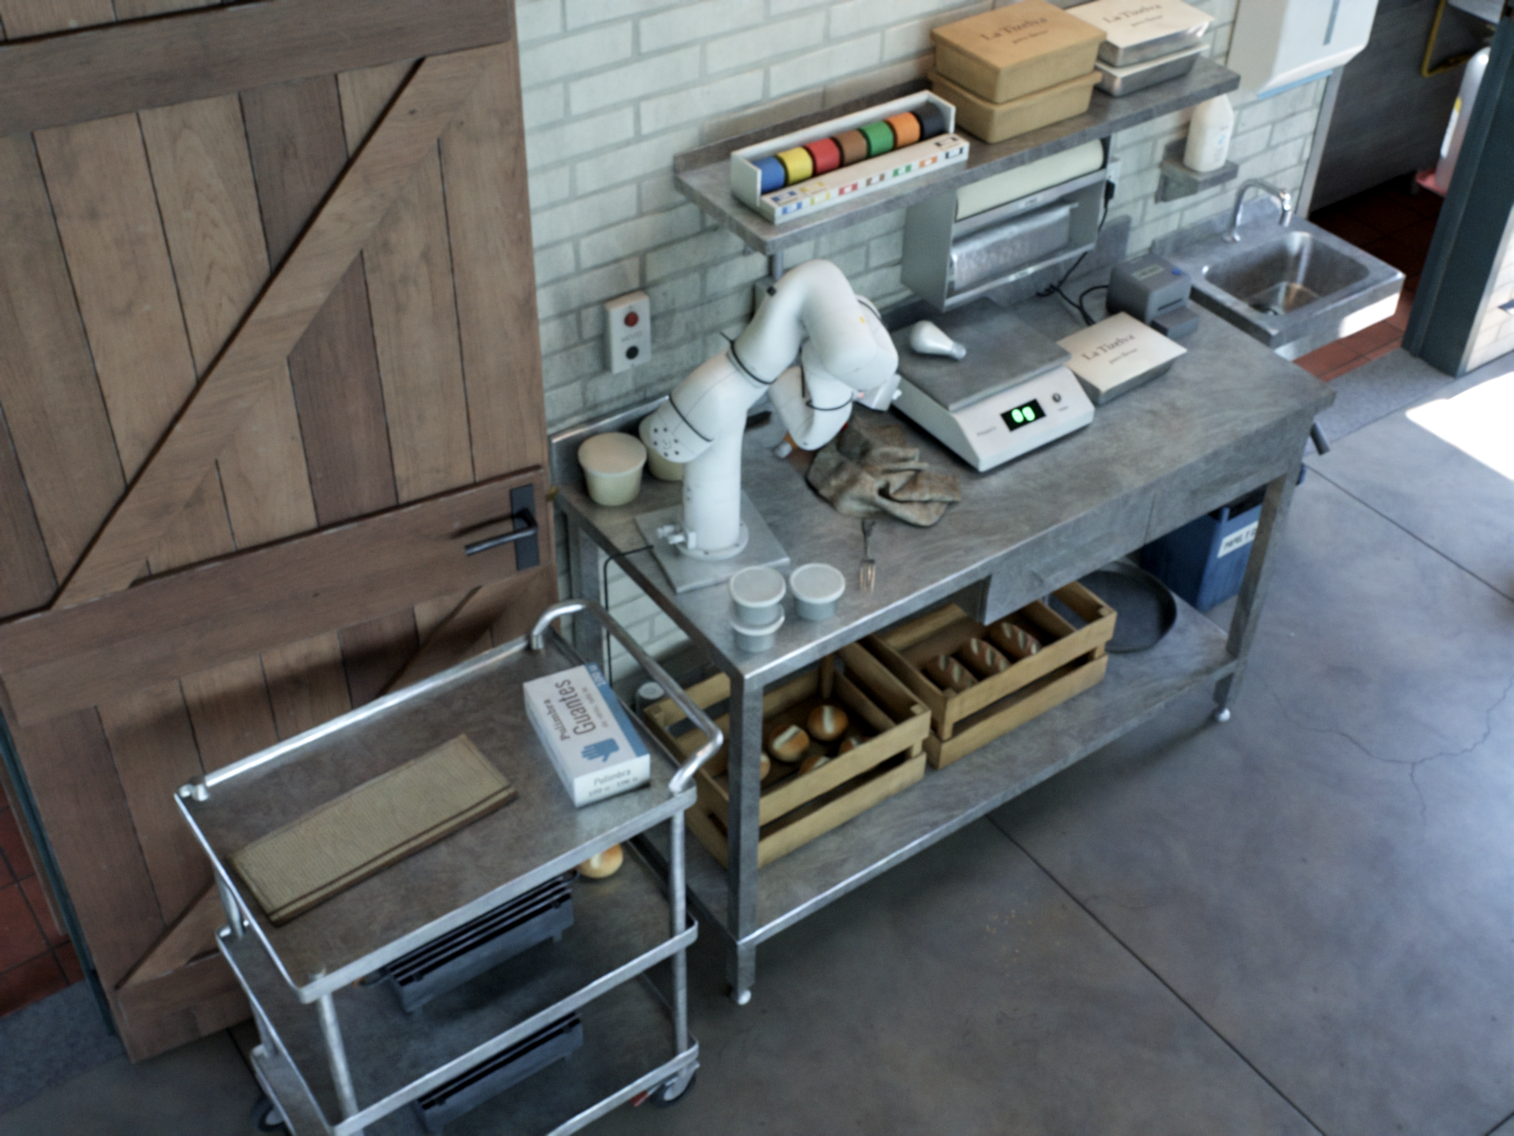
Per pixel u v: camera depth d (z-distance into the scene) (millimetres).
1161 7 3192
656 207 2920
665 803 2615
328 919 2463
